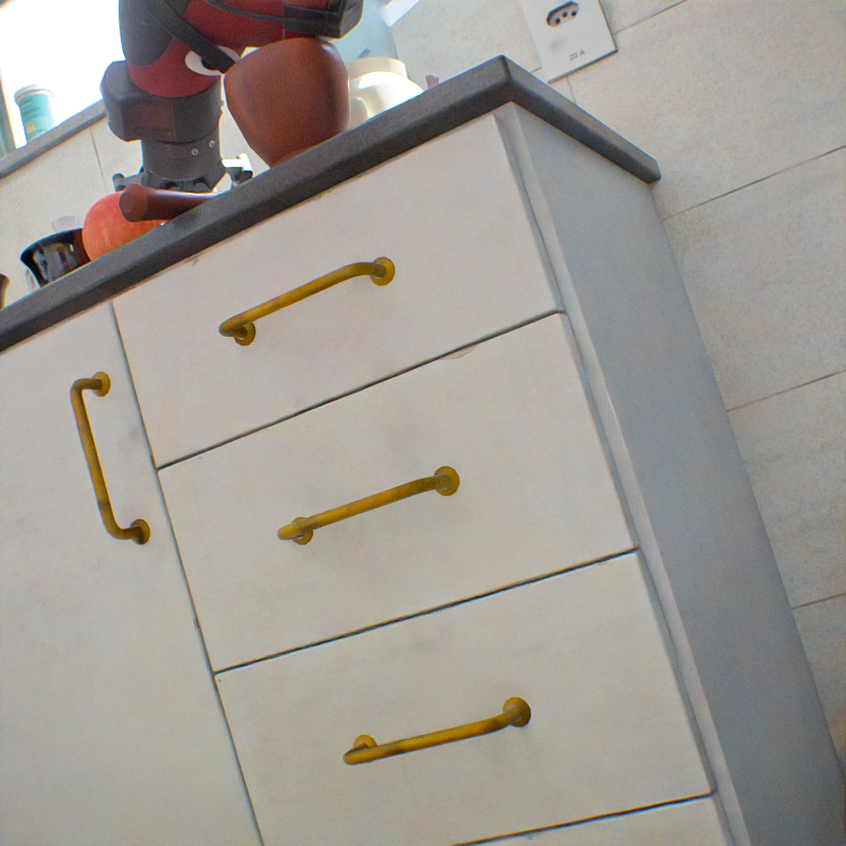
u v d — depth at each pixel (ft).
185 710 3.152
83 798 3.313
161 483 3.176
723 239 3.825
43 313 3.300
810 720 3.488
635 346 3.070
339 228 2.937
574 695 2.690
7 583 3.423
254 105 3.093
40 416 3.358
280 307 2.873
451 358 2.809
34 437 3.369
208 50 3.273
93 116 4.866
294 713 3.006
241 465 3.065
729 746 2.675
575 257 2.848
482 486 2.782
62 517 3.327
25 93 5.057
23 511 3.391
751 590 3.337
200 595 3.126
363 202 2.908
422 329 2.843
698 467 3.245
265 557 3.037
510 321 2.748
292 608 3.005
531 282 2.726
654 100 3.916
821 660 3.704
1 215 5.153
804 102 3.709
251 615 3.058
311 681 2.984
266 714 3.042
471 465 2.793
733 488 3.546
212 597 3.109
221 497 3.093
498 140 2.756
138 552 3.212
